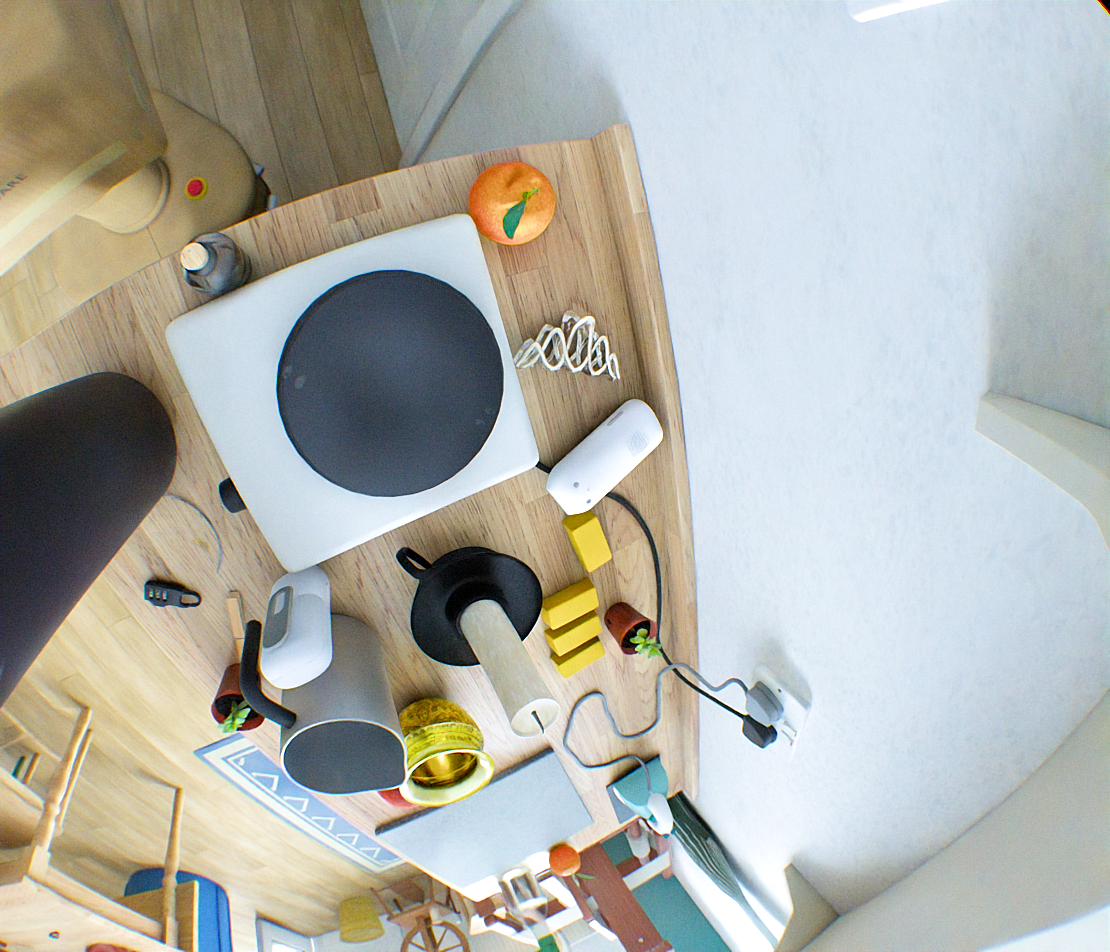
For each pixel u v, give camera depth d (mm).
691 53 224
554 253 373
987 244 140
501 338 323
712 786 805
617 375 422
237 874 1606
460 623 412
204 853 1473
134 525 219
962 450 198
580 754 678
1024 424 138
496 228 303
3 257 255
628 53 267
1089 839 60
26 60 98
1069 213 96
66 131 186
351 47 782
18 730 911
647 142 310
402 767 348
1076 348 118
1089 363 114
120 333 245
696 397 419
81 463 157
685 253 343
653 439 439
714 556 503
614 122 328
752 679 520
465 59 450
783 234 251
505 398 341
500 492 440
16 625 97
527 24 337
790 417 321
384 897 2165
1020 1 58
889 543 272
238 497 290
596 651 555
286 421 269
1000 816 177
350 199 288
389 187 297
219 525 333
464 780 451
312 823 1664
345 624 399
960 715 238
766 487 379
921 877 246
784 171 224
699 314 364
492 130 518
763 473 375
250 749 1394
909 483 241
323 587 350
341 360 270
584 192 360
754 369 335
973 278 155
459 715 456
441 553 437
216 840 1477
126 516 199
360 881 1999
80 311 223
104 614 1009
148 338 258
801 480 336
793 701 435
